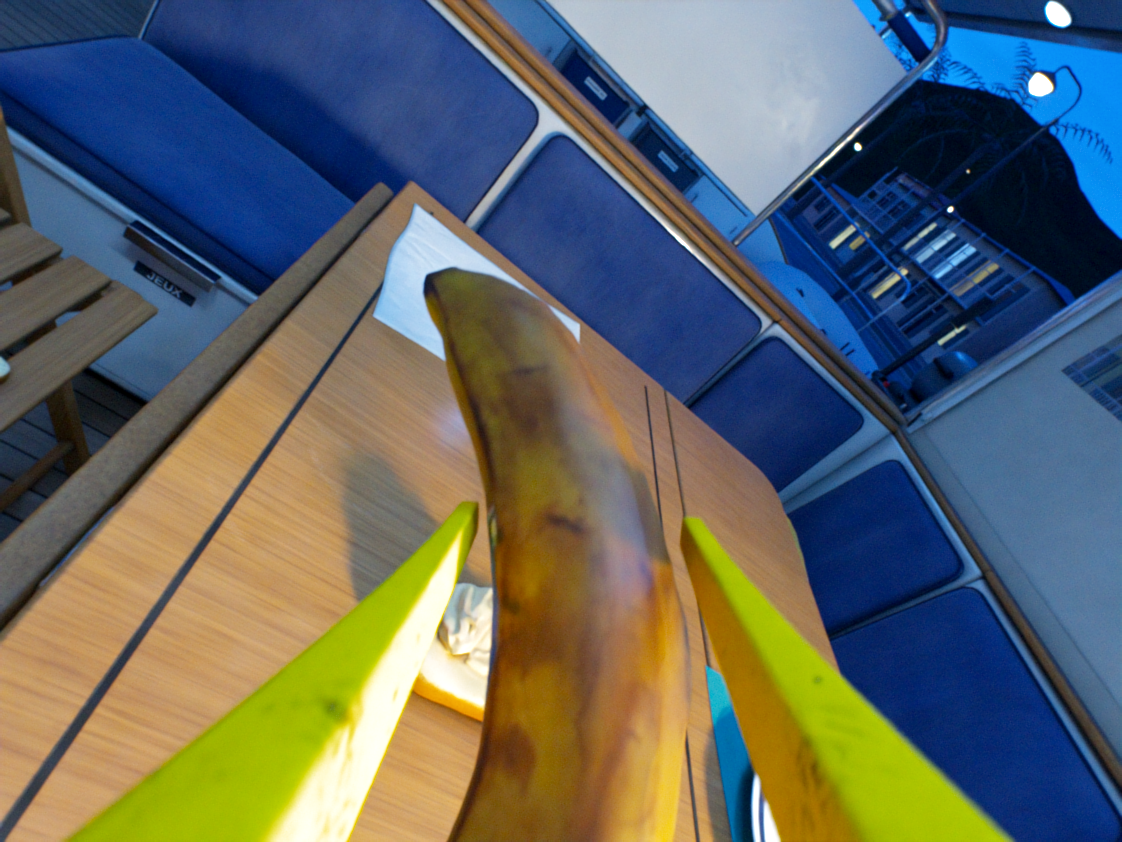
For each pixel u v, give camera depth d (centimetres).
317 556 41.9
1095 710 108.6
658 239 144.0
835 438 170.9
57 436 102.7
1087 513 127.5
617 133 144.5
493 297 13.9
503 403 12.6
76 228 101.3
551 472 11.7
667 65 142.2
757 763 7.2
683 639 11.5
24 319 71.0
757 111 146.6
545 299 97.1
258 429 45.1
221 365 50.8
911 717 123.2
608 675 10.2
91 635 30.7
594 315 152.1
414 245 78.6
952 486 154.0
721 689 64.0
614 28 138.7
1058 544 128.3
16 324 70.0
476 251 90.4
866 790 5.3
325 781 5.4
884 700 127.9
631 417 91.3
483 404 12.8
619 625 10.6
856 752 5.8
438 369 65.3
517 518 11.7
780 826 6.3
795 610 89.0
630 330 154.4
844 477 179.5
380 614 7.9
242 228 102.7
